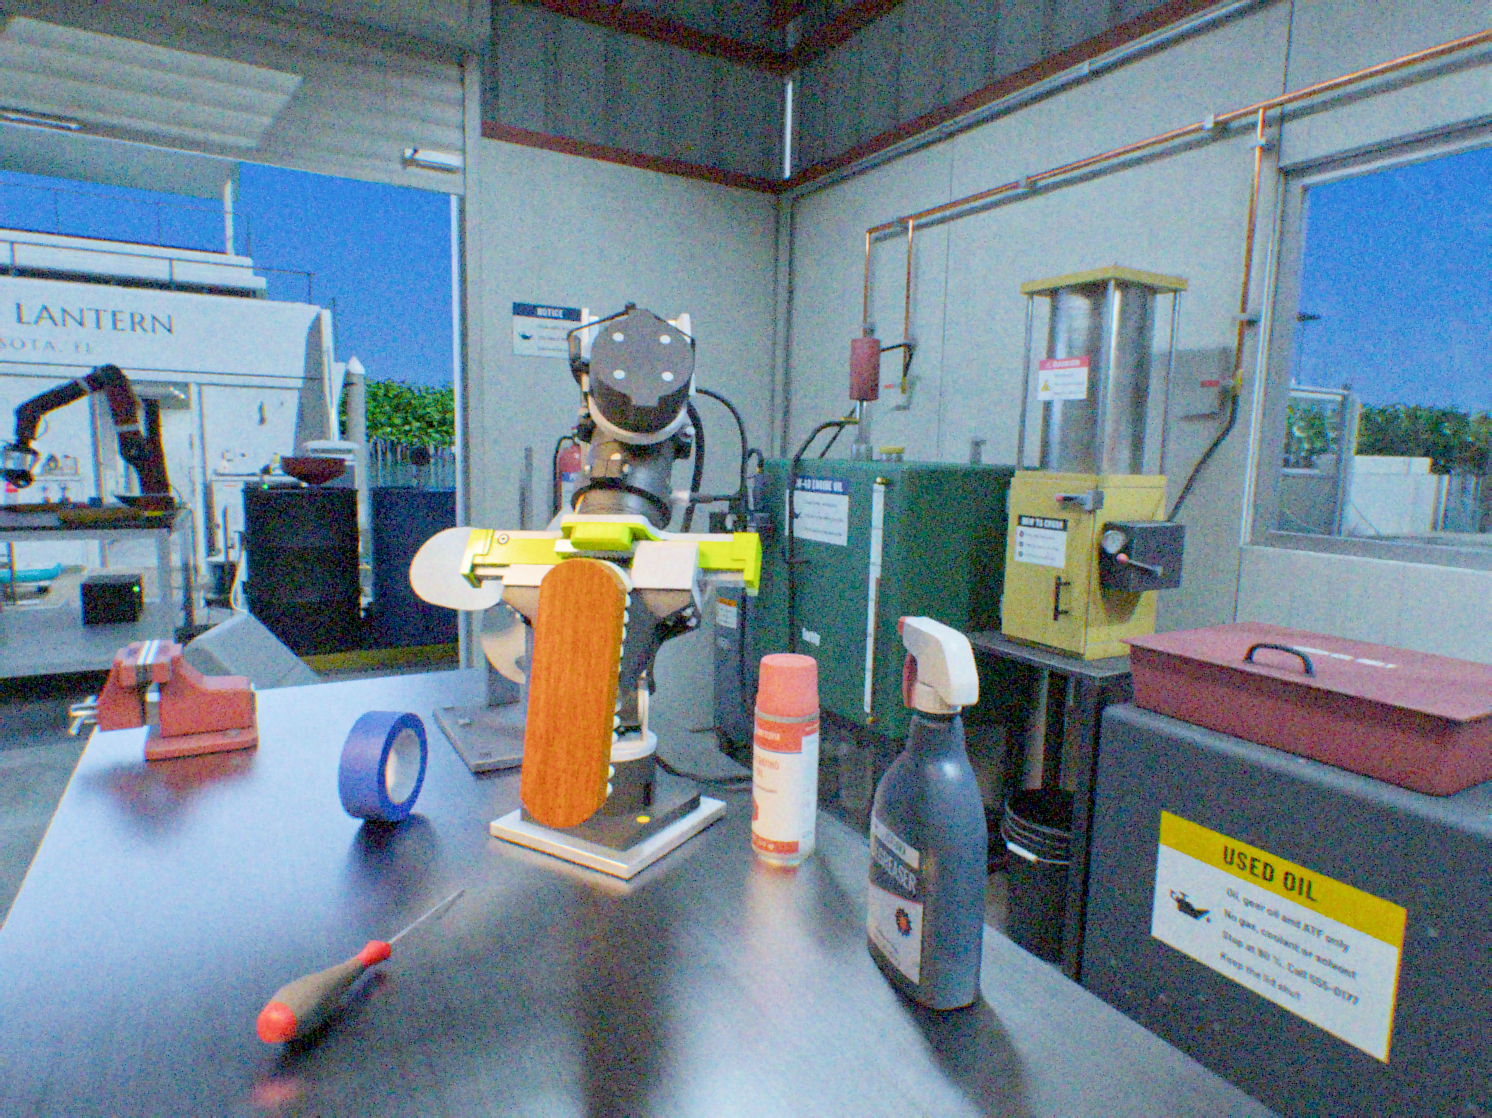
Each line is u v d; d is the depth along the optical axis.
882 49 3.413
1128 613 2.203
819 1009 0.661
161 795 1.020
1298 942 1.512
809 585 2.800
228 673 2.036
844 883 0.854
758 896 0.825
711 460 3.952
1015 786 2.753
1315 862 1.483
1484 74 1.742
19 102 2.581
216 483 8.426
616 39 3.599
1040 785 2.795
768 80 3.973
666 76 3.732
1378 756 1.437
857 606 2.587
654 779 0.957
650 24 3.575
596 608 0.485
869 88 3.491
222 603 7.139
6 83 2.560
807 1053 0.613
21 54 2.568
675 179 3.706
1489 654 1.775
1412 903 1.361
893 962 0.691
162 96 2.750
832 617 2.698
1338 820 1.449
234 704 1.205
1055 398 2.187
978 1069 0.601
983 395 2.935
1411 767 1.397
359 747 0.923
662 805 0.954
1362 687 1.485
